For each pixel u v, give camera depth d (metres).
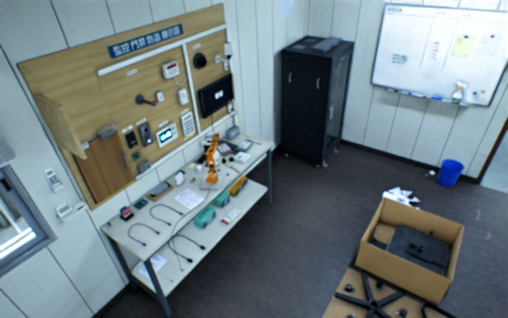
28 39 1.566
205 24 2.474
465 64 3.072
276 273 2.809
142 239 2.163
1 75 1.522
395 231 2.915
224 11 2.646
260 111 3.650
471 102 3.210
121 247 2.521
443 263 2.636
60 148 1.839
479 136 3.342
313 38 3.662
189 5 2.324
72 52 1.727
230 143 3.076
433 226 2.888
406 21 3.175
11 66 1.545
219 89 2.771
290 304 2.573
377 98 3.777
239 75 3.099
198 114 2.737
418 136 3.726
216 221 3.030
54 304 2.172
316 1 3.605
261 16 3.093
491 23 2.800
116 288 2.619
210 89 2.673
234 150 2.975
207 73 2.669
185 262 2.671
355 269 2.803
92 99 1.905
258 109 3.599
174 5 2.215
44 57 1.623
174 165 2.733
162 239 2.155
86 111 1.898
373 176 3.811
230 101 2.954
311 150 3.896
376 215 2.969
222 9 2.577
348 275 2.752
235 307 2.575
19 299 1.952
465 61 3.059
